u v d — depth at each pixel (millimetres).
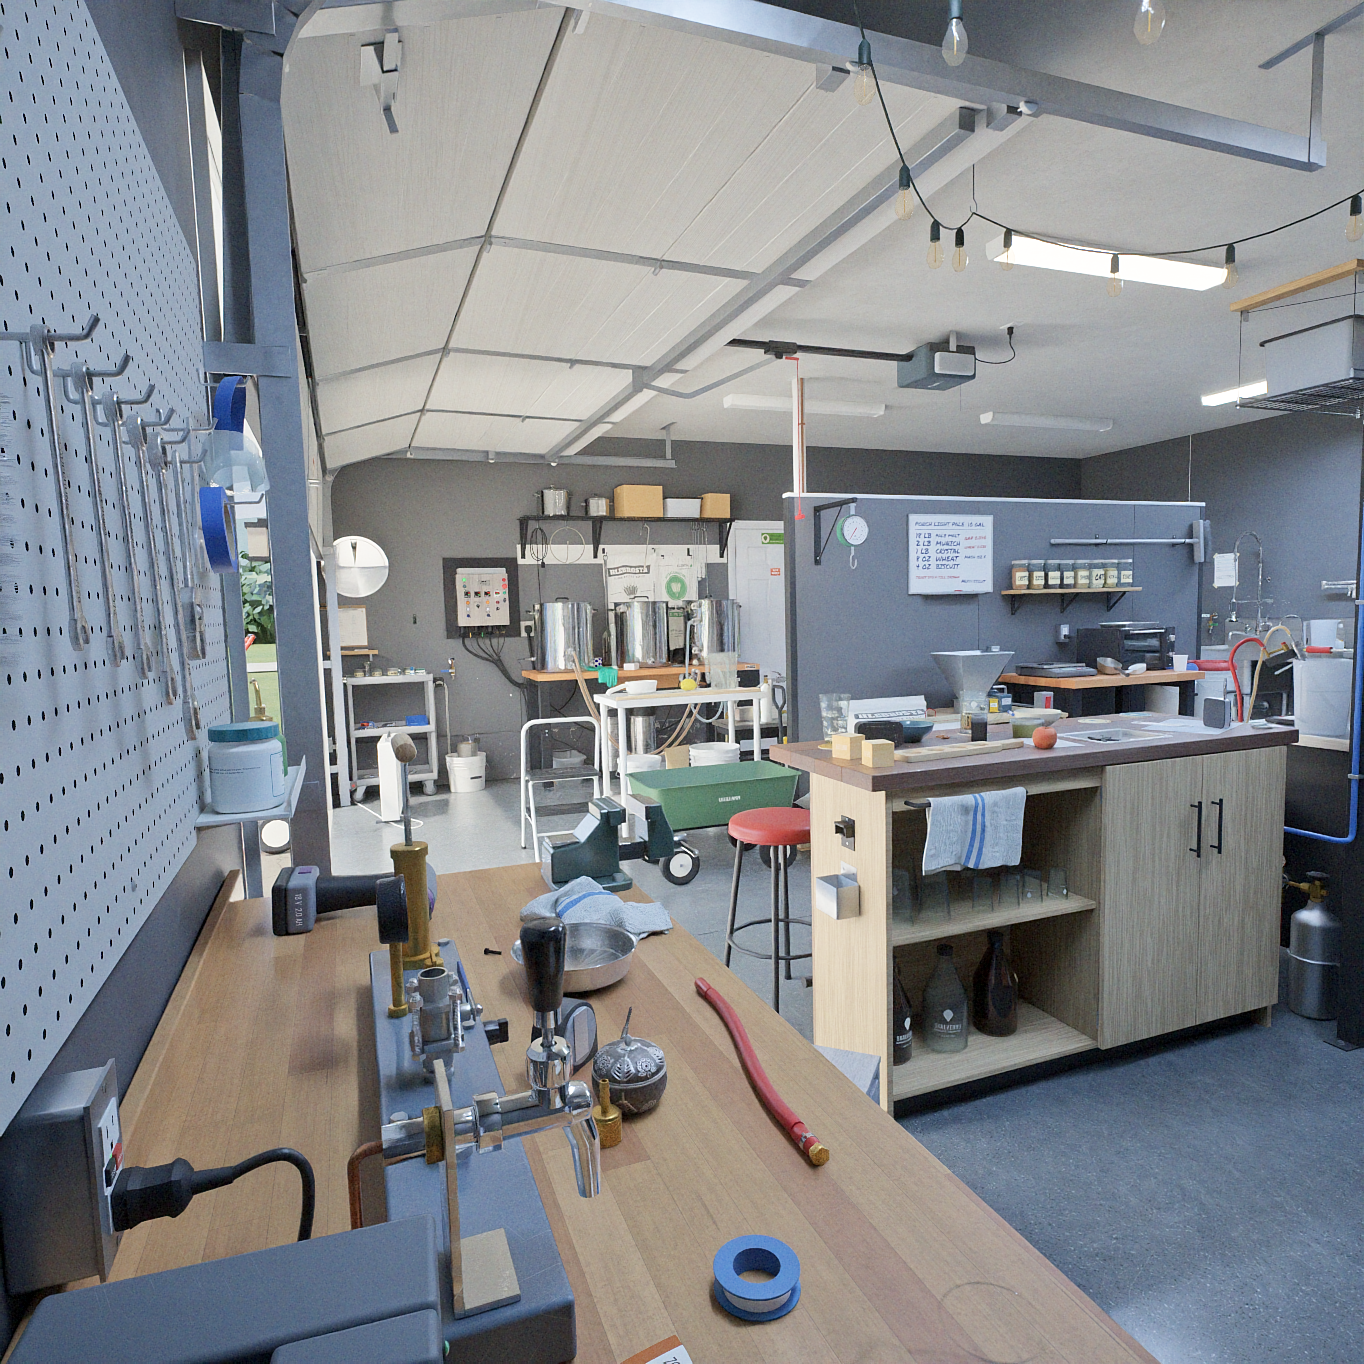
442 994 747
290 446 1509
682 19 1700
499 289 3253
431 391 4717
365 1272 352
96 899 615
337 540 6508
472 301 3373
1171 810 2473
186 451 1103
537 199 2556
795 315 4428
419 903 998
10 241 527
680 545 7631
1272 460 7307
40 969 501
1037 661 5417
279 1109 788
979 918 2332
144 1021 823
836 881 2377
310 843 1569
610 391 4743
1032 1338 521
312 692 1551
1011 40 2304
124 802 705
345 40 1628
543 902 1234
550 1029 530
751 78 1989
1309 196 3258
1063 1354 510
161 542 914
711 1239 610
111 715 683
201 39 1731
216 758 1031
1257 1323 1617
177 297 1108
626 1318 544
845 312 4404
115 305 780
